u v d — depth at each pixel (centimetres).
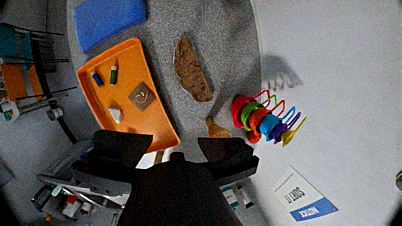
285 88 20.4
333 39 6.1
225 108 27.3
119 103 18.4
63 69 48.1
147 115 21.5
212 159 9.5
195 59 19.6
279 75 21.3
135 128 21.5
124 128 20.5
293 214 13.8
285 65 18.4
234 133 32.1
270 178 30.5
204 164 5.7
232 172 6.7
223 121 28.7
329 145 9.3
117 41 14.1
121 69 16.3
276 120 14.0
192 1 15.6
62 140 51.8
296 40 13.2
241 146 7.9
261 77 27.5
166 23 16.2
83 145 68.0
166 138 25.0
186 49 18.5
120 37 14.1
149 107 21.0
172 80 20.9
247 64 24.7
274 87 24.3
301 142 16.9
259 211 39.5
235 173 6.0
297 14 10.1
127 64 16.5
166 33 17.0
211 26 18.9
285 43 16.1
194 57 19.3
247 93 27.9
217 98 25.5
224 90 25.3
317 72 11.1
